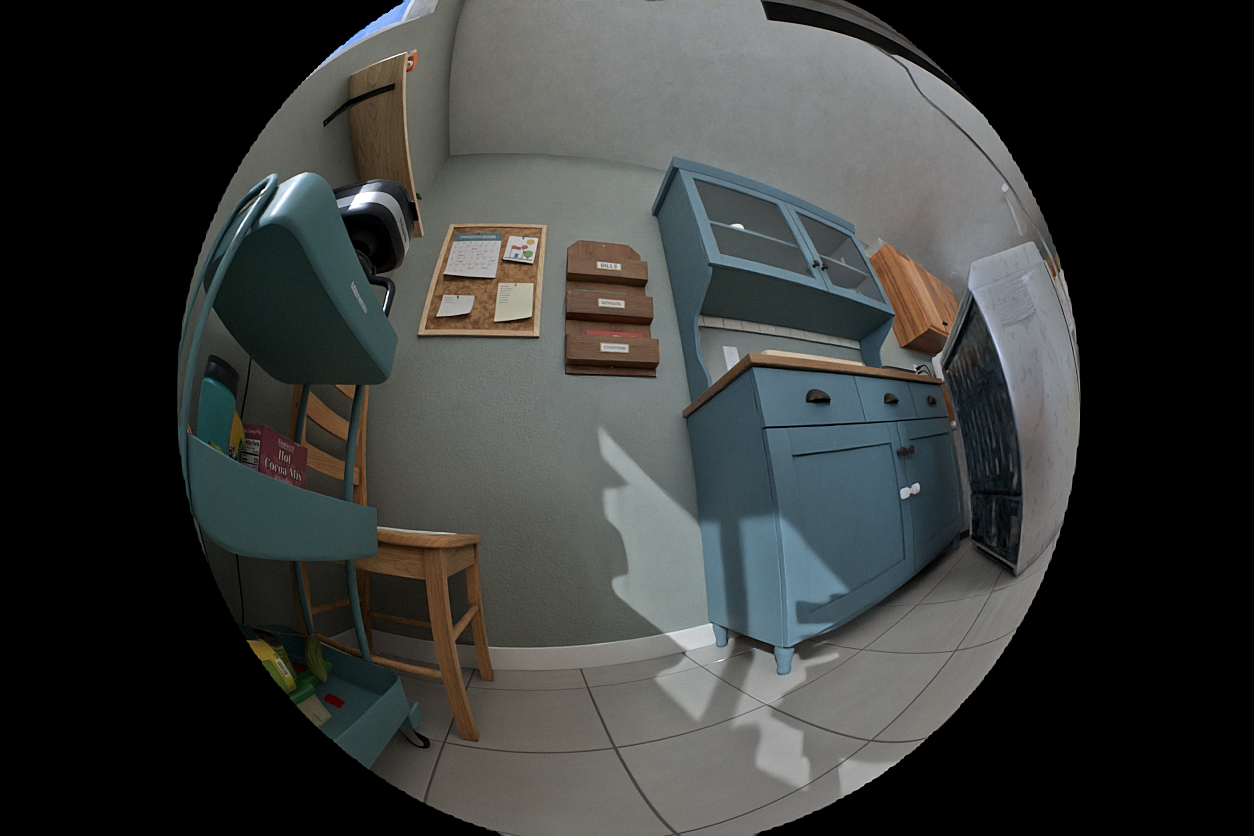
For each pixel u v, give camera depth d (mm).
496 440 1040
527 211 1436
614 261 1333
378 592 743
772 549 718
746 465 856
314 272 230
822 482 785
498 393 1097
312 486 614
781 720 386
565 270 1352
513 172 1533
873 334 1588
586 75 1186
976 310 599
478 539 785
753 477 822
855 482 816
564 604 905
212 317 177
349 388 782
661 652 896
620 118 1480
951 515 919
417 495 905
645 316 1284
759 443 806
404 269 1166
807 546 708
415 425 980
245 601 149
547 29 852
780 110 1353
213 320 183
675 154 1739
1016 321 431
